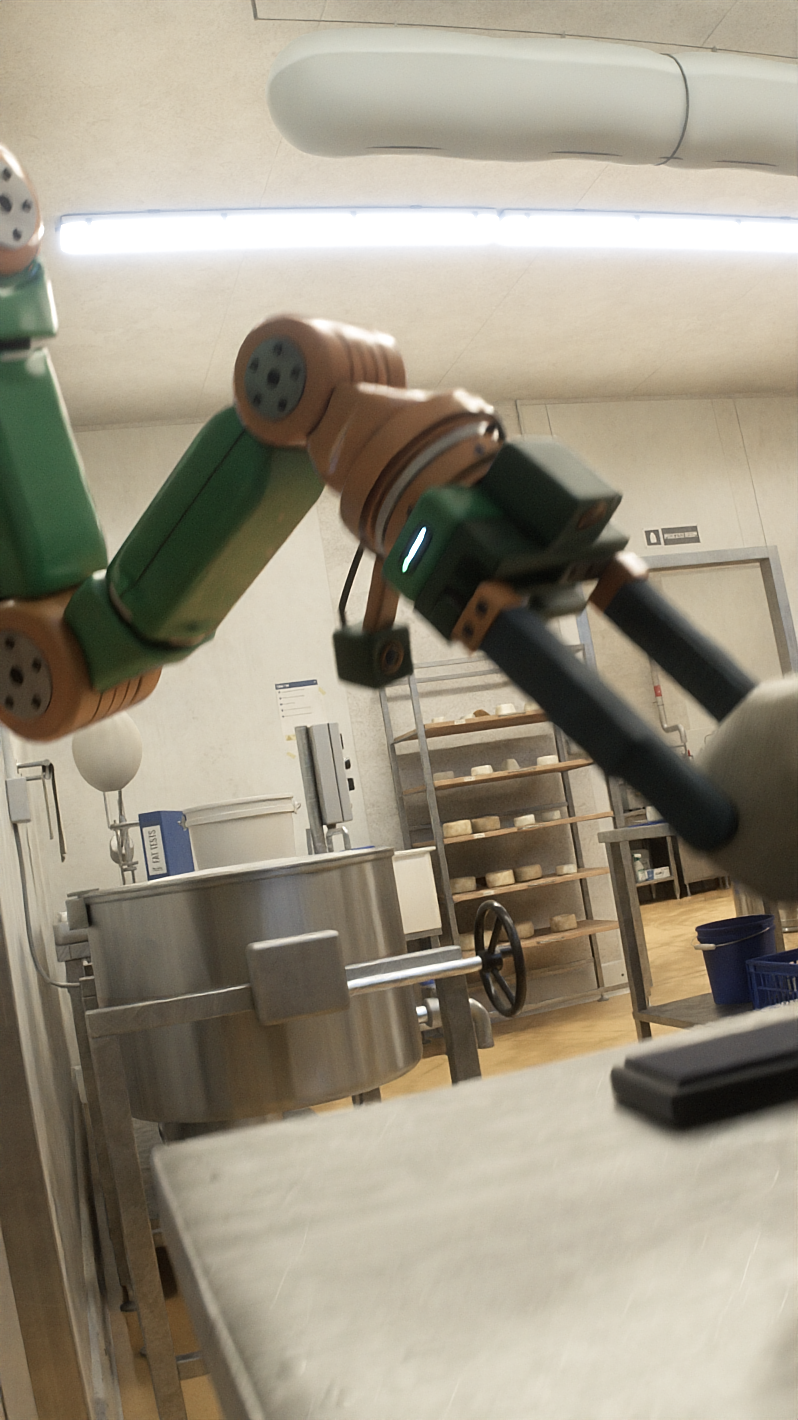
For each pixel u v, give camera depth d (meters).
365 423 0.429
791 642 6.656
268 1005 1.705
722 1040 0.419
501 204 4.276
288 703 5.831
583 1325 0.232
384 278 4.743
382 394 0.429
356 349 0.451
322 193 4.013
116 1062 1.688
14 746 3.623
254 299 4.743
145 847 3.796
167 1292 2.639
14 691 0.561
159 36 3.037
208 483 0.484
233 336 5.059
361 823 5.841
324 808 2.522
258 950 1.713
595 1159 0.351
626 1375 0.206
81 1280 2.109
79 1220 2.654
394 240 4.249
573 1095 0.439
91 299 4.492
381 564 0.465
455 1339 0.236
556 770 5.840
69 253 4.114
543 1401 0.201
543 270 4.881
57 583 0.558
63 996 5.342
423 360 5.669
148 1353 1.632
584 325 5.526
